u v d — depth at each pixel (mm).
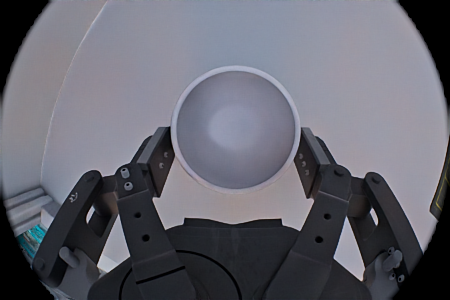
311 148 93
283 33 166
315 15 164
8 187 114
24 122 126
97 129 173
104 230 75
